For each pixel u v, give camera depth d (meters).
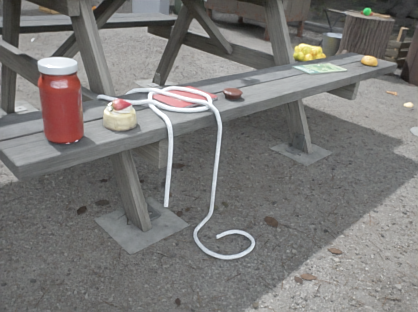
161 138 0.967
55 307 0.979
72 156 0.807
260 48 4.050
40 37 3.551
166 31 2.475
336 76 1.556
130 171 1.242
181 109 1.045
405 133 2.284
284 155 1.869
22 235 1.203
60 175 1.527
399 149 2.068
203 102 1.072
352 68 1.707
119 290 1.049
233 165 1.735
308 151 1.898
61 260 1.126
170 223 1.319
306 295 1.096
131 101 1.060
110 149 0.869
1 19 1.925
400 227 1.434
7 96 1.899
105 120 0.907
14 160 0.748
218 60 3.421
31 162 0.750
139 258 1.163
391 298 1.117
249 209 1.444
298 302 1.071
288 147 1.948
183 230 1.299
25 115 0.937
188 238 1.265
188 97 1.136
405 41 3.969
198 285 1.090
